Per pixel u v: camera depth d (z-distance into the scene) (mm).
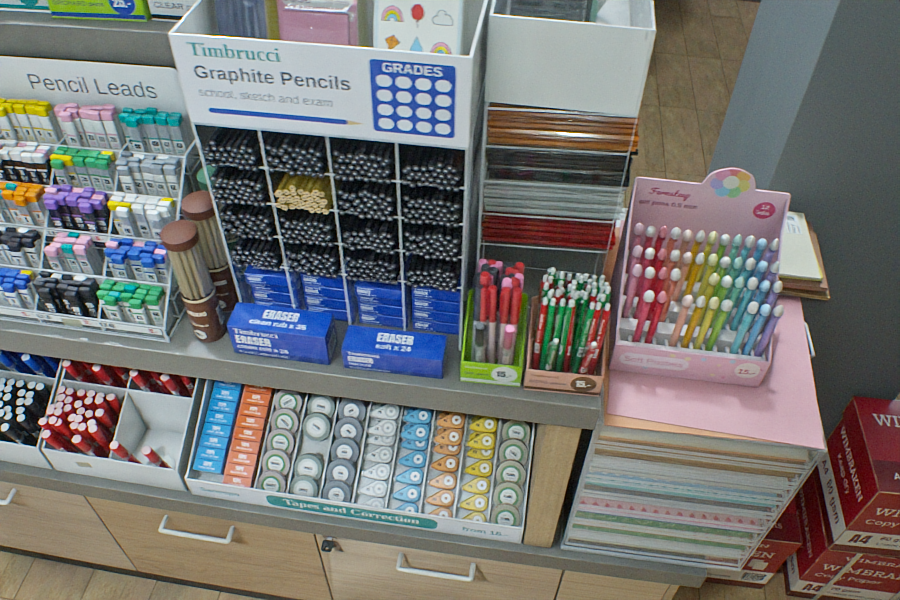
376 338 991
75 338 1032
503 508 1298
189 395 1414
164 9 949
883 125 1143
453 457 1349
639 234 1032
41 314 1028
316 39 831
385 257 930
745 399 1042
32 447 1337
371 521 1332
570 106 840
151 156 1015
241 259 957
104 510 1495
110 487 1368
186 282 949
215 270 1012
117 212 994
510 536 1296
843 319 1453
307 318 989
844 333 1481
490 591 1497
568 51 793
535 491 1171
